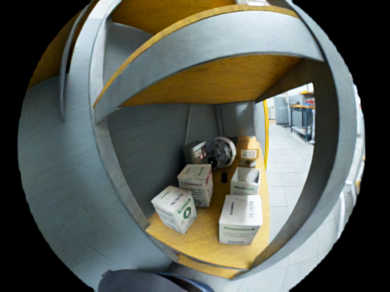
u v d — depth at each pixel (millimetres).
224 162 523
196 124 665
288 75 106
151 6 120
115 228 206
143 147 336
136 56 67
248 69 131
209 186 353
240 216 170
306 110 1405
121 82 86
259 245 152
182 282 129
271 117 5568
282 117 3681
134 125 305
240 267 113
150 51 60
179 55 53
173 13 185
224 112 1030
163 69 61
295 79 88
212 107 949
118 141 258
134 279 75
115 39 176
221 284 219
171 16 202
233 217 173
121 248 193
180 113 519
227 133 1085
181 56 52
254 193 256
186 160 459
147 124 350
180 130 519
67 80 98
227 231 171
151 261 274
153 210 351
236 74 160
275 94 214
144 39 278
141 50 63
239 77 178
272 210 666
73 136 144
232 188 294
